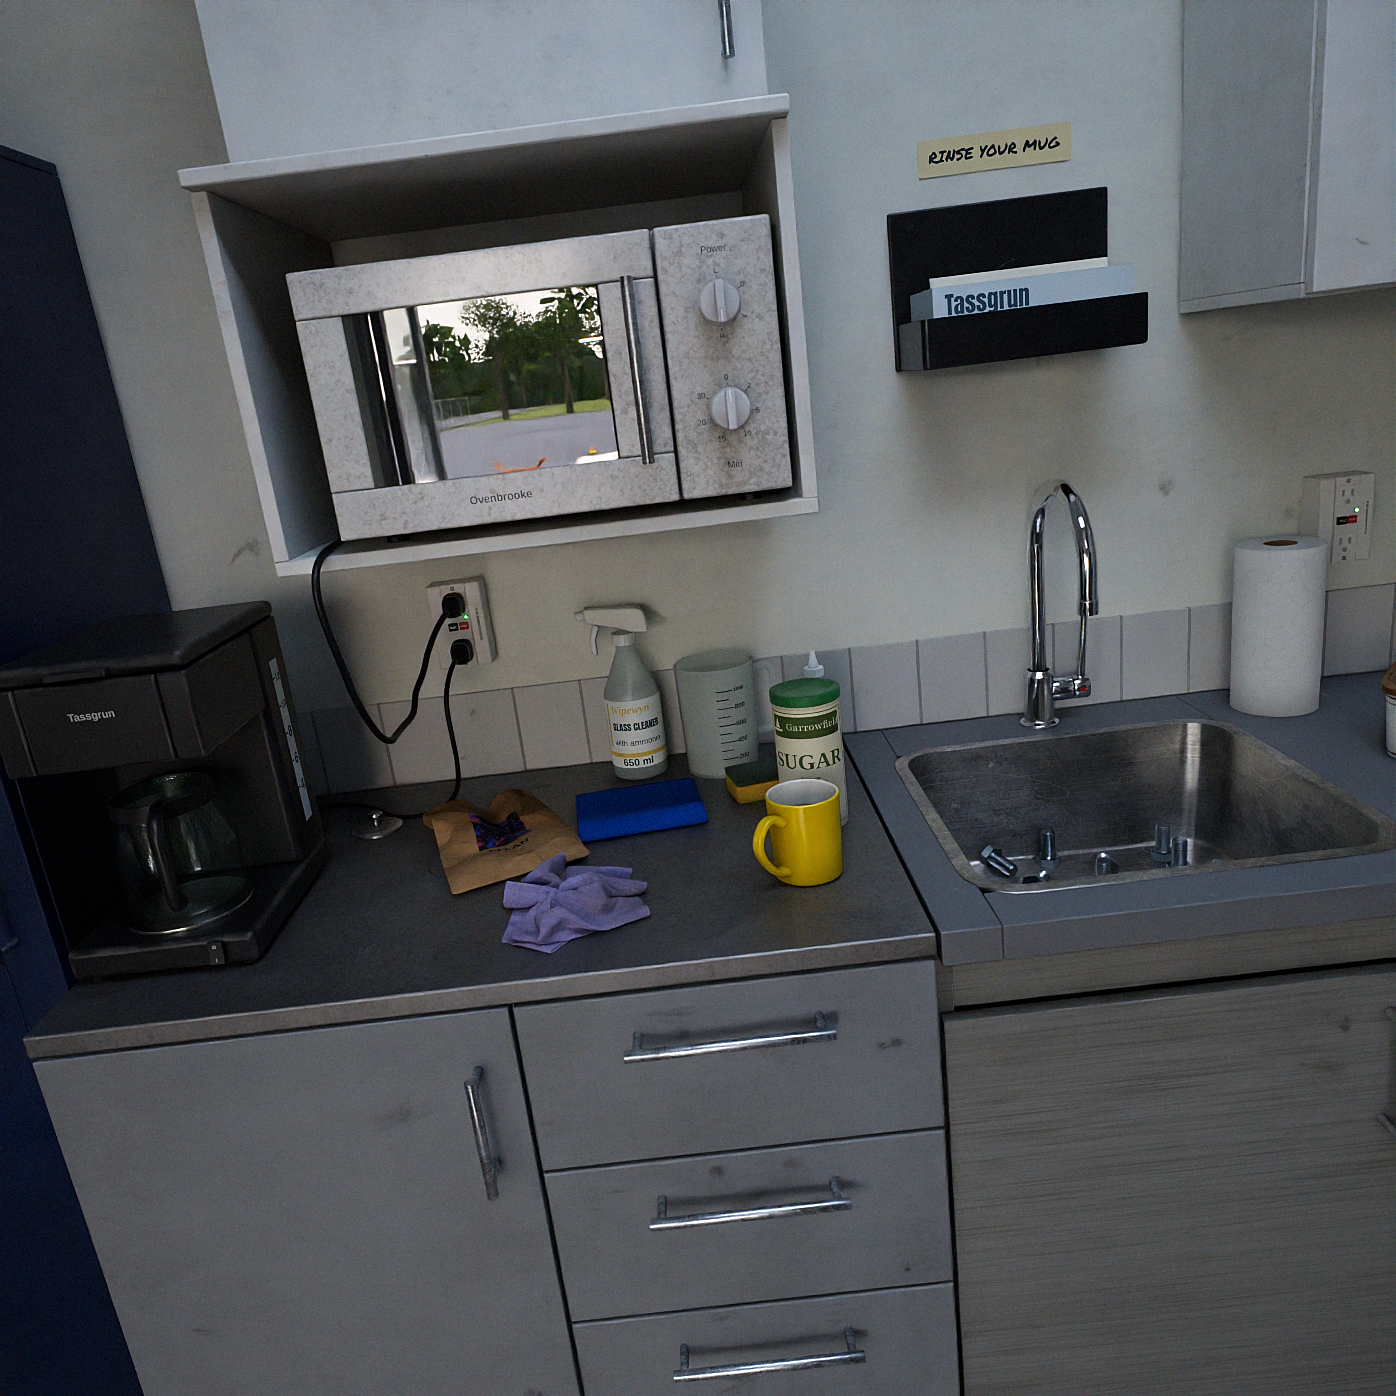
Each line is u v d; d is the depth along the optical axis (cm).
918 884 114.1
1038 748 150.4
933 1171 112.3
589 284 102.6
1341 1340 122.1
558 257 101.8
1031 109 139.6
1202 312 147.1
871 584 157.1
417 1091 108.1
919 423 150.6
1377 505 155.2
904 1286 117.0
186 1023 105.4
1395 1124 113.8
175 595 155.6
